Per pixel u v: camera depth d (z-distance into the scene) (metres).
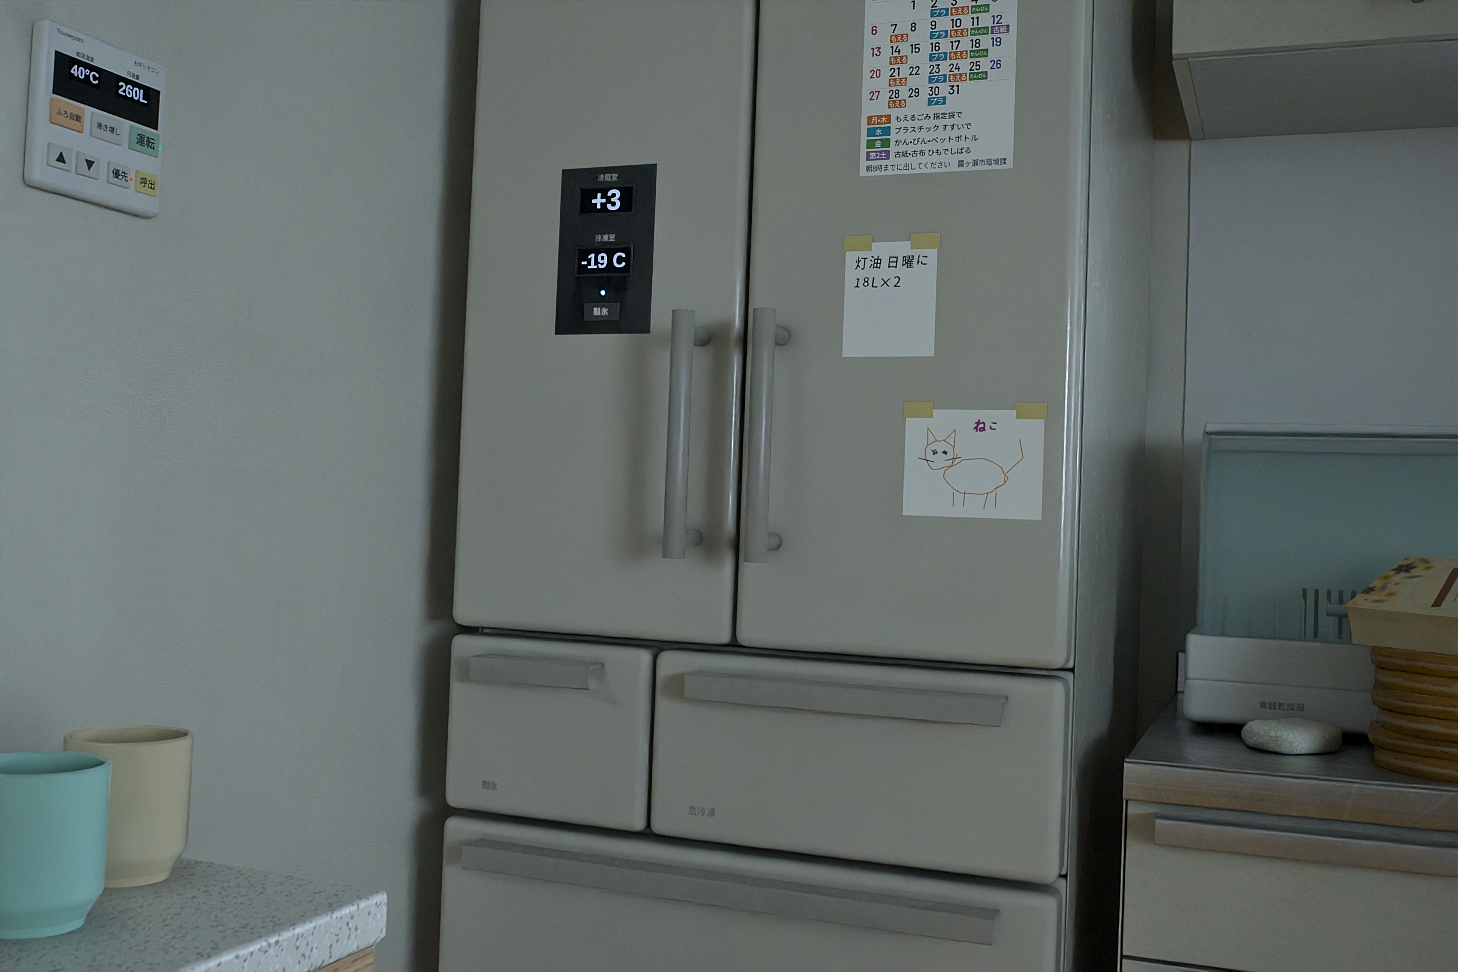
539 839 1.459
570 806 1.447
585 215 1.466
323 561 1.421
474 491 1.504
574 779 1.446
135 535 1.186
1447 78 1.614
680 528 1.353
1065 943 1.324
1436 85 1.641
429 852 1.610
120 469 1.169
